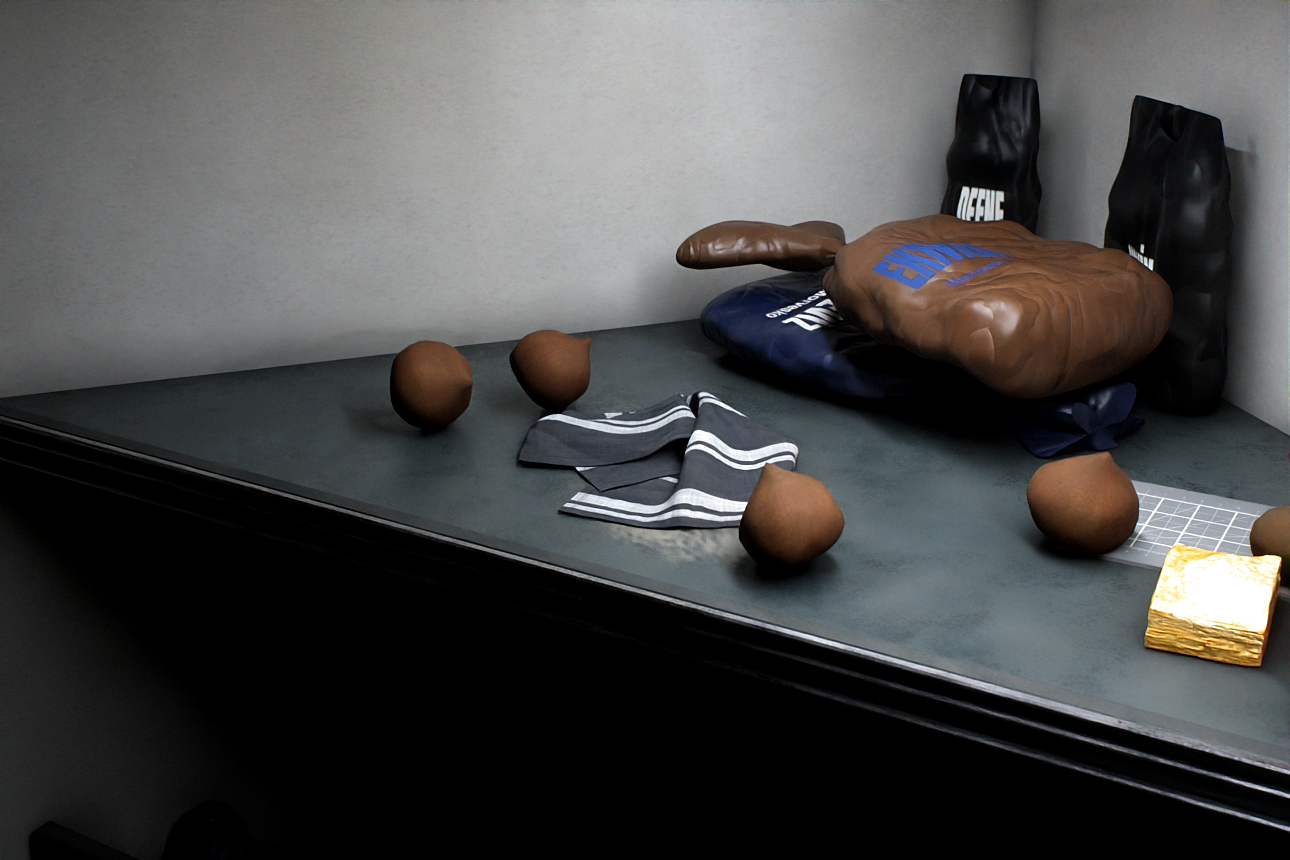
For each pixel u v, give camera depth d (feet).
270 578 5.163
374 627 5.327
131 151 4.606
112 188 4.625
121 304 4.741
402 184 4.861
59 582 4.968
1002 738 3.237
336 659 5.326
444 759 5.572
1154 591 3.343
